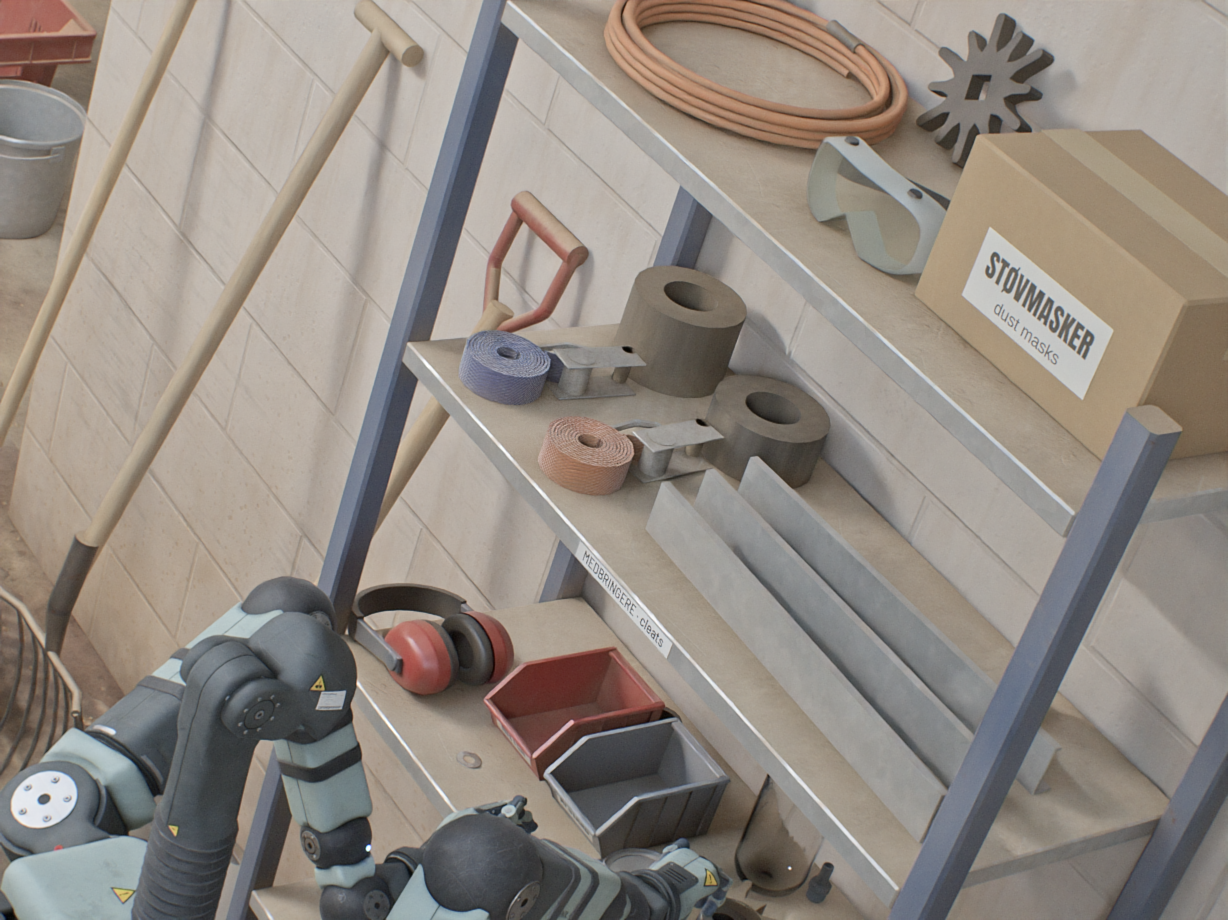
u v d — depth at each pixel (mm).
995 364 2138
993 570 2581
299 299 3617
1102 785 2391
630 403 2731
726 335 2745
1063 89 2438
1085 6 2404
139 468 3534
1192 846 2368
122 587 4169
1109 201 2087
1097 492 1952
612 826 2706
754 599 2406
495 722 2862
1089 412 2059
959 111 2470
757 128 2367
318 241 3560
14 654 4213
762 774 2907
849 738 2309
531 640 3020
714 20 2589
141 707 2303
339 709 1977
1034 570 2536
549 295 3077
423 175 3333
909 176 2417
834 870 2824
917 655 2443
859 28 2654
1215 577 2351
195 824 1977
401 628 2860
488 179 3216
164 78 3876
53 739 4068
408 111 3346
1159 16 2333
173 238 3902
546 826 2750
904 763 2251
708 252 2888
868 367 2698
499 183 3198
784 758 2292
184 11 3671
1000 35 2463
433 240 2648
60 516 4334
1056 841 2300
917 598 2571
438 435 3368
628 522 2540
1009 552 2561
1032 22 2460
